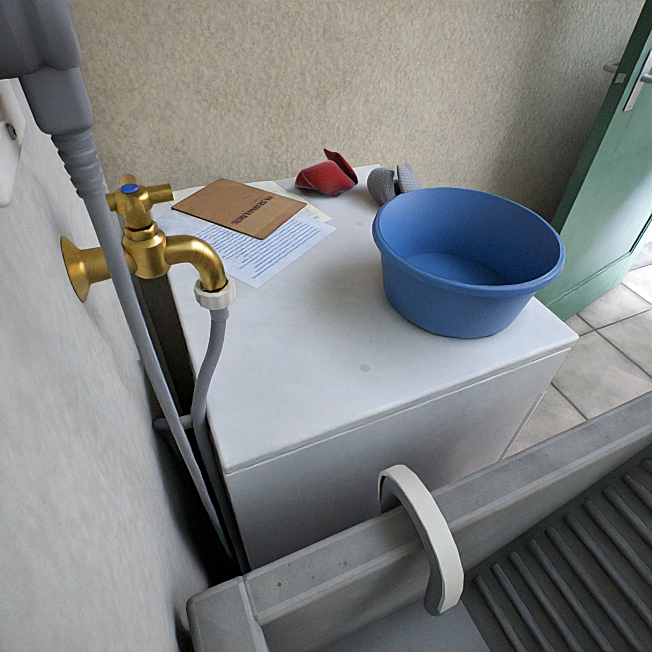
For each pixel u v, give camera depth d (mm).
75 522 192
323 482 573
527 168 1403
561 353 617
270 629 348
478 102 1162
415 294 561
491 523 426
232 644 316
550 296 1594
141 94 836
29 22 117
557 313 1739
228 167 1003
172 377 1373
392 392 526
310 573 353
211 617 328
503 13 1024
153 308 1174
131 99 835
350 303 641
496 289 500
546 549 529
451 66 1062
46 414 195
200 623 325
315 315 620
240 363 551
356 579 356
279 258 715
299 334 591
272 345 575
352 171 858
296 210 819
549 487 428
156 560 342
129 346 558
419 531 362
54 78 133
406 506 376
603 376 1672
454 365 560
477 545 475
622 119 1073
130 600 240
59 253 309
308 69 933
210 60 847
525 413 720
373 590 408
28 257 233
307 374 542
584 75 1245
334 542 371
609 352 1767
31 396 183
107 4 728
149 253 341
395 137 1131
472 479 417
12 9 113
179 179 975
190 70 844
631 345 1800
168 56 814
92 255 334
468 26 1011
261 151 1010
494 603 534
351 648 519
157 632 278
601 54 1220
